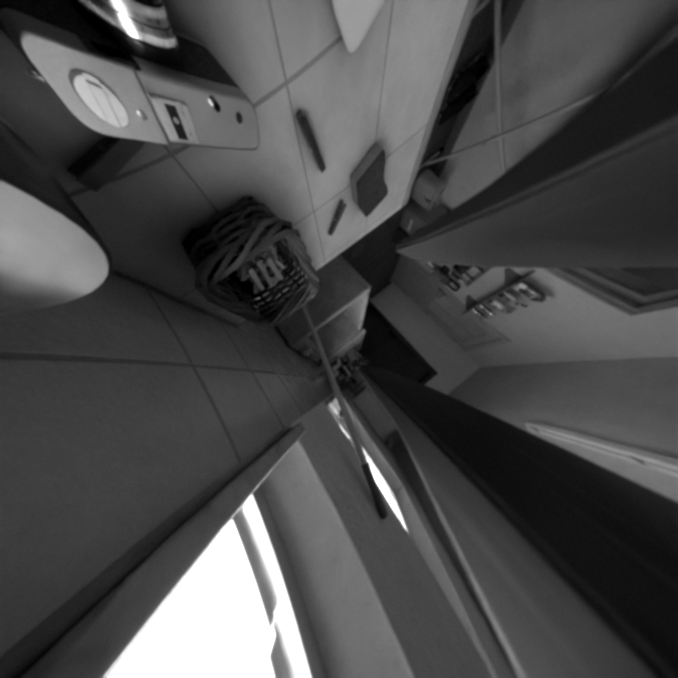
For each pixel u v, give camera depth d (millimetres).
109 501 135
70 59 136
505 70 1562
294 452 407
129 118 154
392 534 596
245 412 297
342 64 262
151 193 236
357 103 301
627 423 1545
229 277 368
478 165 1895
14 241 70
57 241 74
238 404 295
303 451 407
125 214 238
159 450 170
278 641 324
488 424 57
